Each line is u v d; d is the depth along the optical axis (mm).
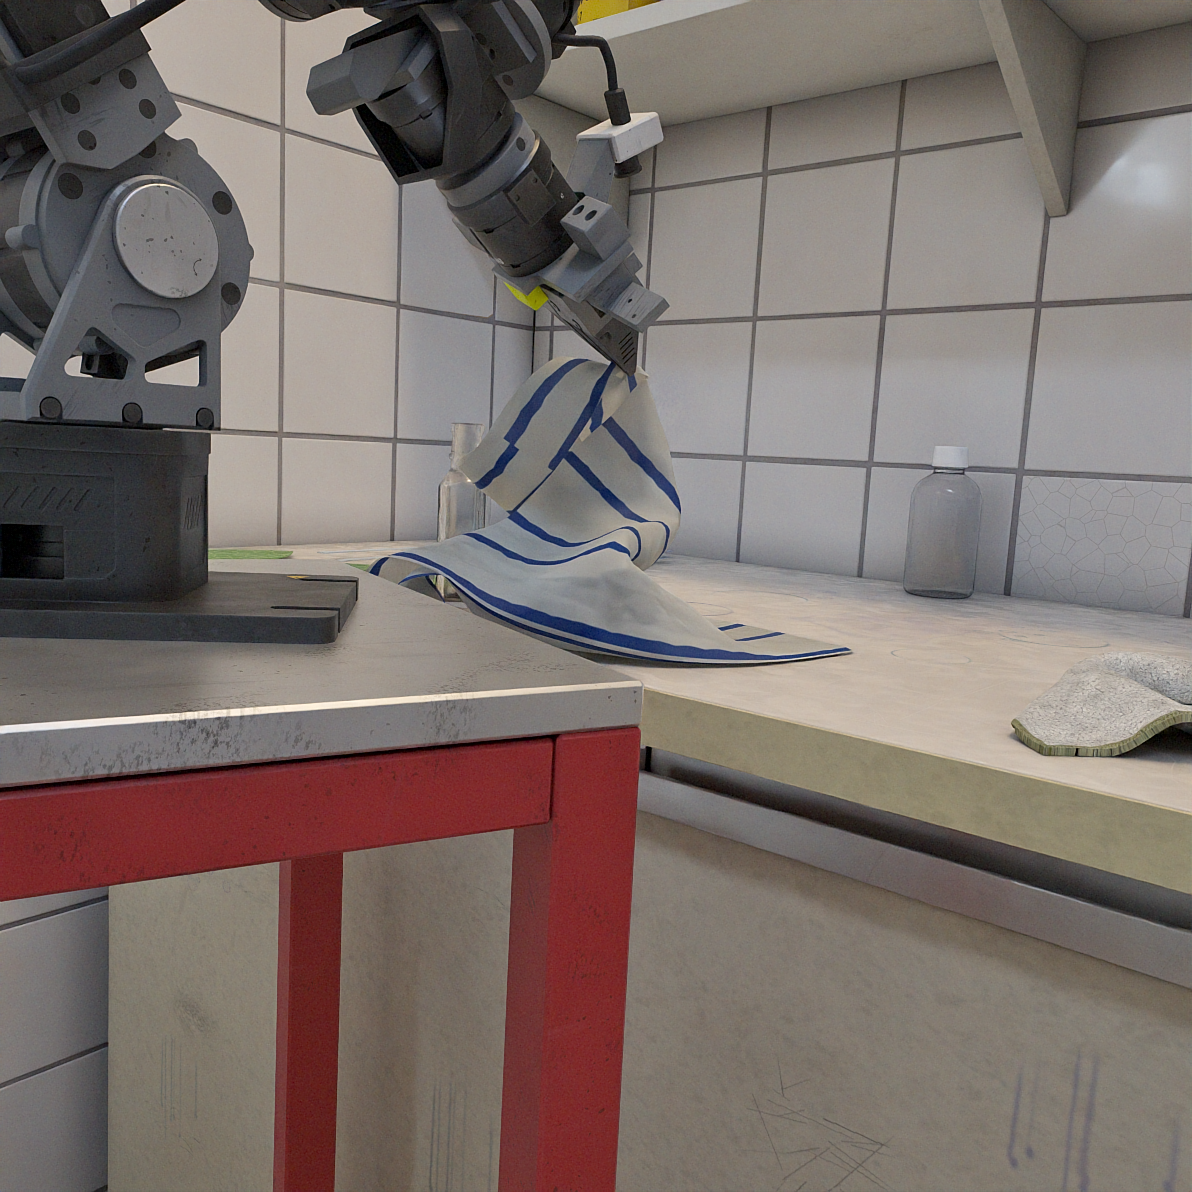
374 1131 777
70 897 1033
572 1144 381
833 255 1119
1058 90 916
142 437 407
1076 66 938
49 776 283
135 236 408
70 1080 1057
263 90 1077
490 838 678
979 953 478
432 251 1258
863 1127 521
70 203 398
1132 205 938
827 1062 532
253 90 1069
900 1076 507
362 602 512
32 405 390
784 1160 552
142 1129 1009
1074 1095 456
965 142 1027
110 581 412
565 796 359
